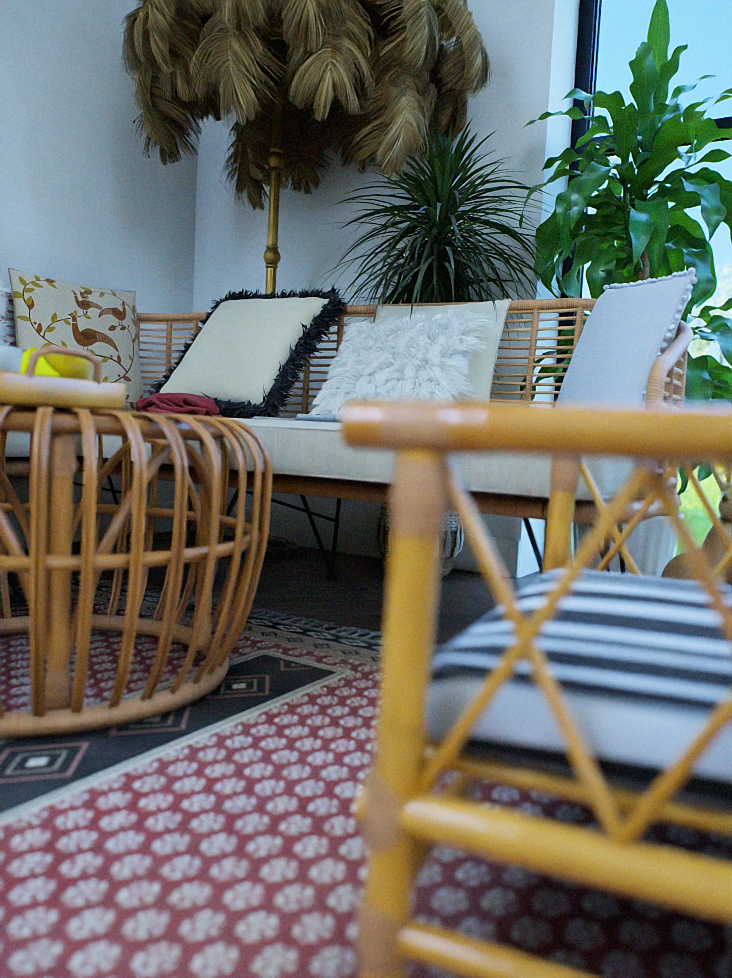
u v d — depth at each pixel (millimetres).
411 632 527
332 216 2844
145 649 1502
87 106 2716
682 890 465
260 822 868
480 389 2044
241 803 909
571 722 500
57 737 1070
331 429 1456
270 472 1295
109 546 1103
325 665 1457
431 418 512
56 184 2637
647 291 1711
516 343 2495
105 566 1031
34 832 824
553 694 503
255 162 2761
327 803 920
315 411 2091
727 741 494
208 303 3169
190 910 705
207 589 1135
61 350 1083
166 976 620
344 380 2085
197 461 1264
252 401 2149
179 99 2405
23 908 696
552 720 536
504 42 2485
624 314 1738
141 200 2948
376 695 1305
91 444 1004
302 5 1880
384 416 527
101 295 2606
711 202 2009
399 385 1936
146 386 3038
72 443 1067
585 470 1055
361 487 1497
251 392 2152
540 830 505
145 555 1064
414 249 2321
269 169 2656
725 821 504
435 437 512
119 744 1057
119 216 2867
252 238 3041
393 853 538
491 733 553
